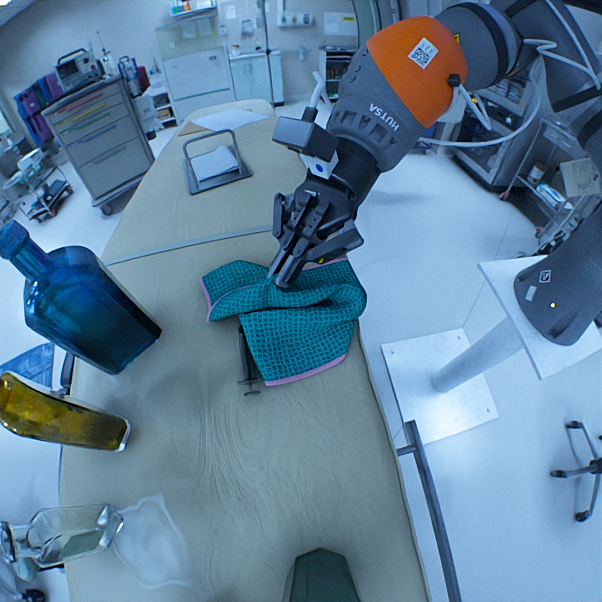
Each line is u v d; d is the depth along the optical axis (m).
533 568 0.517
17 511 0.649
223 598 0.151
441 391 1.029
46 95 2.161
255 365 0.296
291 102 3.724
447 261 1.505
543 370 0.399
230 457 0.236
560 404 0.929
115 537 0.176
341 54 3.152
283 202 0.284
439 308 1.310
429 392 1.047
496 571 0.563
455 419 0.966
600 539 0.458
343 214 0.246
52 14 1.398
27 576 0.105
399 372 1.111
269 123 0.767
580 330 0.385
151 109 1.661
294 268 0.272
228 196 0.502
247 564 0.174
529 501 0.707
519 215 1.816
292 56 3.168
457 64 0.183
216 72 2.145
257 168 0.568
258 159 0.598
